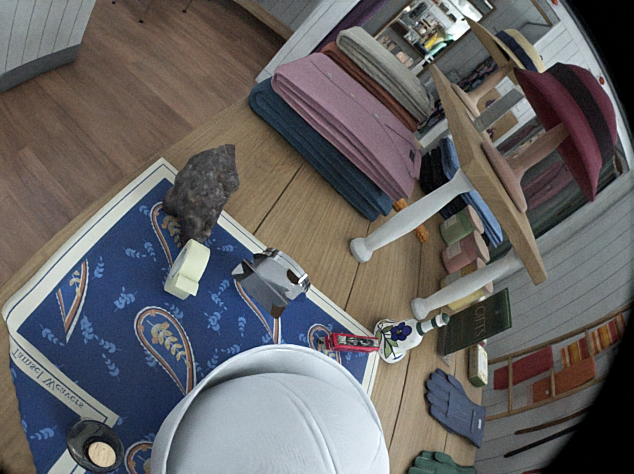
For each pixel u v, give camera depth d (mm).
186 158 420
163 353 278
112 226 312
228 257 381
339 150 538
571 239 1861
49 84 1217
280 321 376
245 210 436
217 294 347
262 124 565
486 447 1377
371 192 563
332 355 393
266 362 283
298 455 166
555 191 2196
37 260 245
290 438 175
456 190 404
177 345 291
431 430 421
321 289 443
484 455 1337
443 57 2701
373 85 745
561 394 1041
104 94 1400
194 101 1768
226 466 160
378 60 708
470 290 475
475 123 666
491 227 833
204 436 184
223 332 327
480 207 813
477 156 355
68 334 233
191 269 284
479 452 1389
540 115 451
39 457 155
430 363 507
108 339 254
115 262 296
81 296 258
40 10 878
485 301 547
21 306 216
